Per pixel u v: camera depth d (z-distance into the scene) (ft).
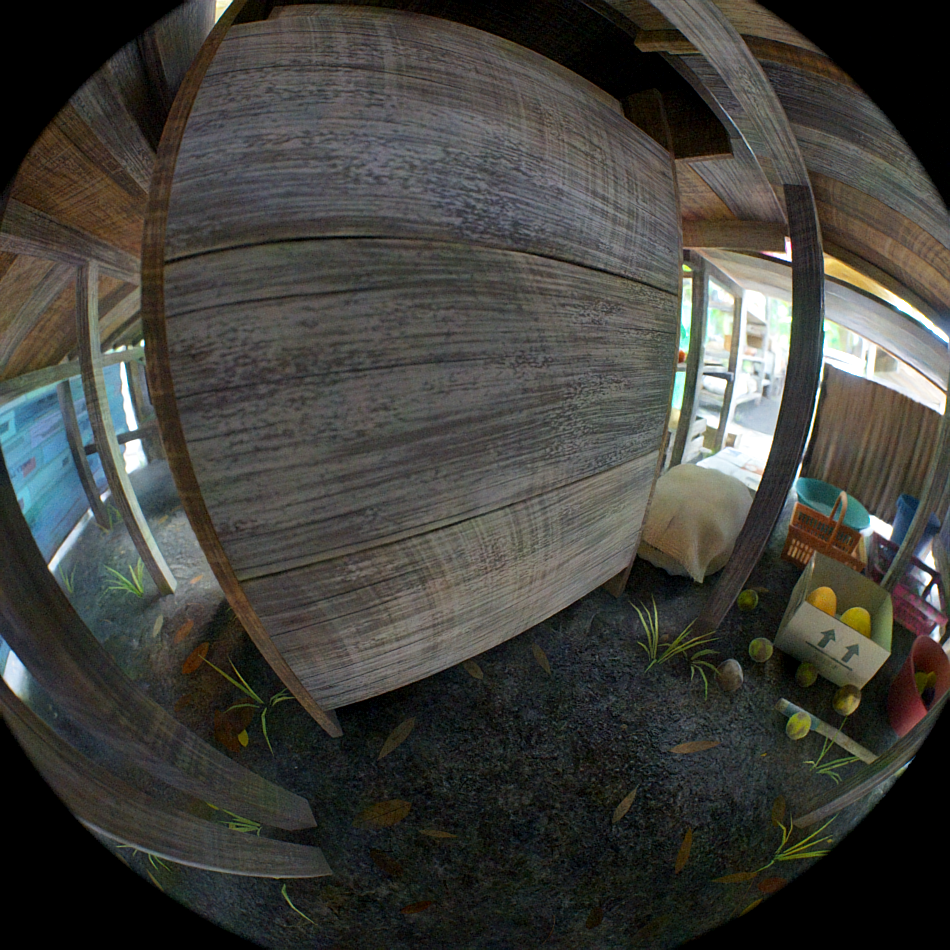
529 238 0.845
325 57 0.331
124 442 2.532
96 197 0.471
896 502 1.485
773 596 1.779
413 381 0.833
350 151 0.522
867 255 0.724
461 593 1.205
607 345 1.162
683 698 1.271
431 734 1.261
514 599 1.405
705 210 1.779
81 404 2.302
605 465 1.406
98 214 0.614
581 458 1.294
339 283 0.652
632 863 0.449
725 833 0.387
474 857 0.620
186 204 0.383
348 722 1.276
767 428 6.180
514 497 1.166
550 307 0.969
